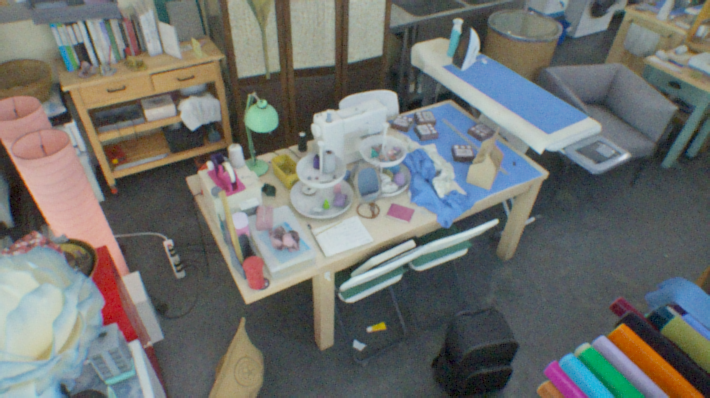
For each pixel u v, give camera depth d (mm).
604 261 3215
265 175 2599
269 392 2469
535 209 3570
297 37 3323
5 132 2197
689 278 3134
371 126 2620
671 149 3910
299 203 2436
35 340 1275
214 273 3022
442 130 2980
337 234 2280
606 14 5886
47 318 1290
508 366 2269
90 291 1417
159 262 3072
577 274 3123
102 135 3214
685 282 1972
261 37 3211
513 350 2262
